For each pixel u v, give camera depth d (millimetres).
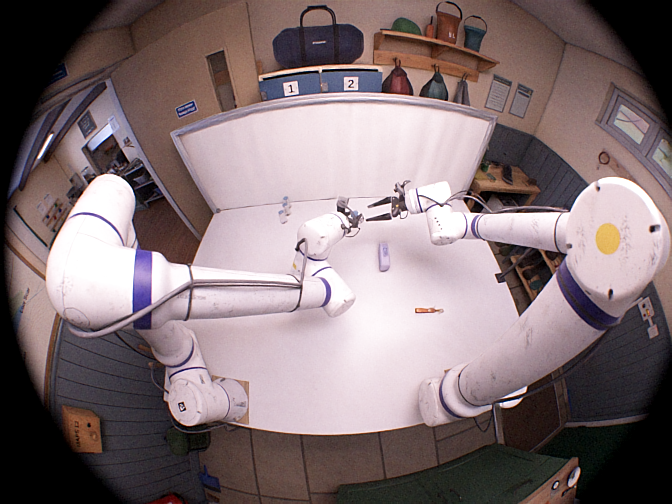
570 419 629
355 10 629
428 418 409
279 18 616
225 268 977
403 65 942
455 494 379
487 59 702
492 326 764
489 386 251
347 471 807
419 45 823
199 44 480
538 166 1370
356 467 829
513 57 737
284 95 772
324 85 760
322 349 748
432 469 701
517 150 1488
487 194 2025
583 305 110
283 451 886
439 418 370
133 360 613
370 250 1046
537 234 304
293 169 1090
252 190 1170
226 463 733
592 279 95
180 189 1176
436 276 945
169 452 493
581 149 801
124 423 324
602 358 580
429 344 746
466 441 863
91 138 1291
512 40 617
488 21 554
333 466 833
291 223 1170
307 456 877
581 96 571
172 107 700
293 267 621
